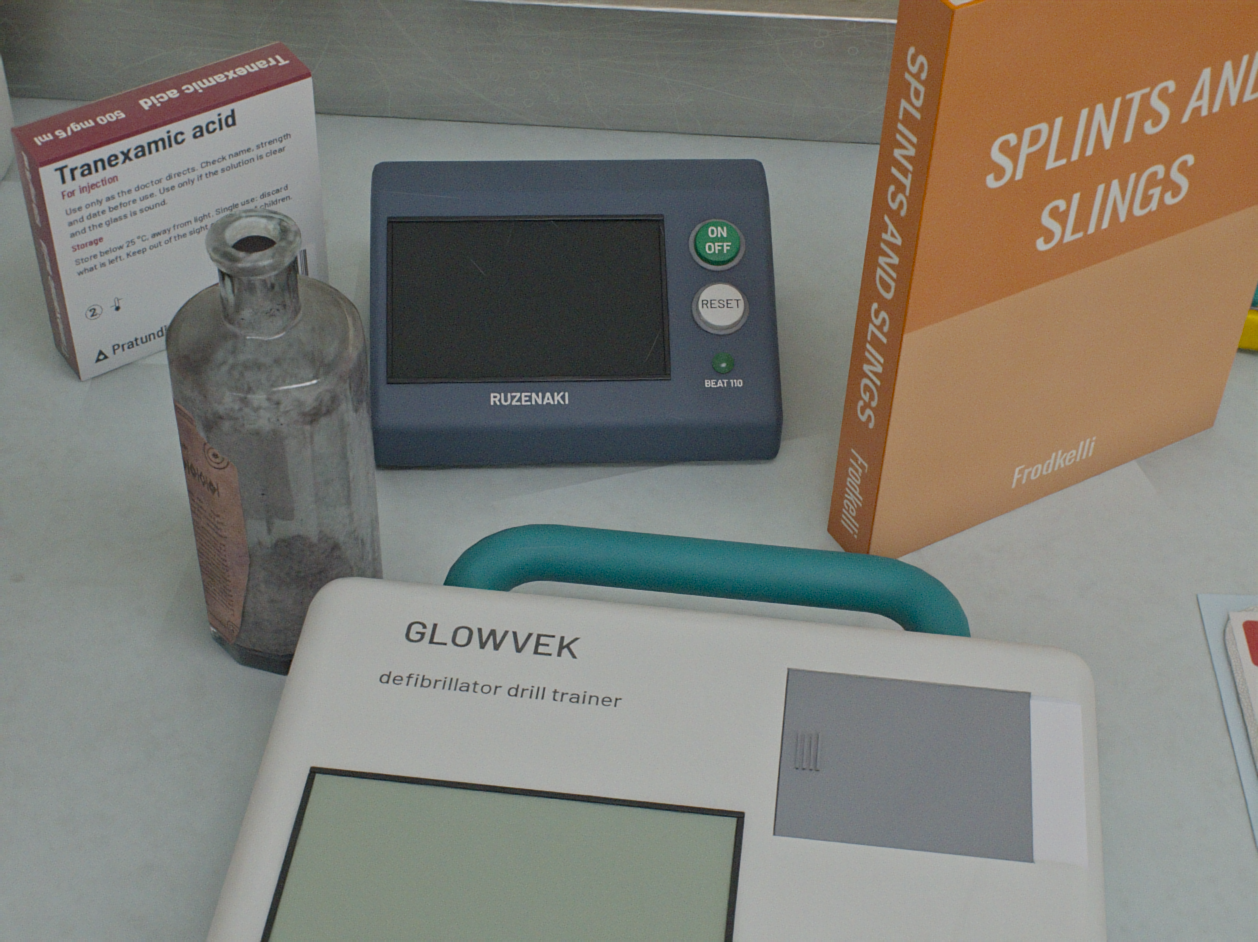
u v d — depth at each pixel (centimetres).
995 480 70.8
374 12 84.3
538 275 73.4
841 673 57.4
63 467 72.6
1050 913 52.0
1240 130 65.3
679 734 55.8
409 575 69.5
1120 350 69.7
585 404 72.0
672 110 86.9
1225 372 74.0
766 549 63.9
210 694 65.7
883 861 53.0
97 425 74.1
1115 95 61.0
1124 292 67.6
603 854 53.0
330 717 56.0
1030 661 57.9
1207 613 69.3
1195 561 71.2
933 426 66.9
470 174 75.0
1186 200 66.2
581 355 72.5
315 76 86.6
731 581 63.6
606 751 55.3
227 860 61.3
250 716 65.1
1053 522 72.3
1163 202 65.6
